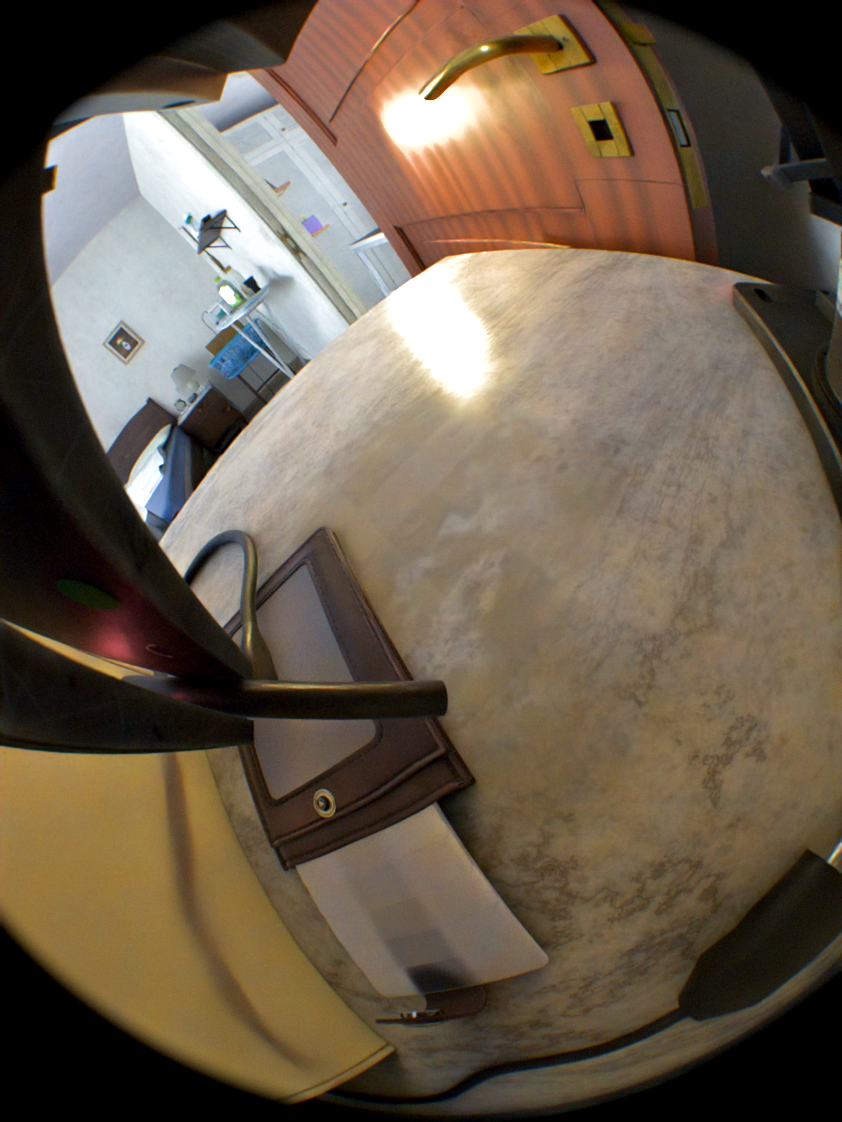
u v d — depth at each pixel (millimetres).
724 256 247
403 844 70
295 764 93
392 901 62
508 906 56
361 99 194
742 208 164
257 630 120
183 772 102
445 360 169
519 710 81
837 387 52
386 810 75
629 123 82
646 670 72
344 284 1258
